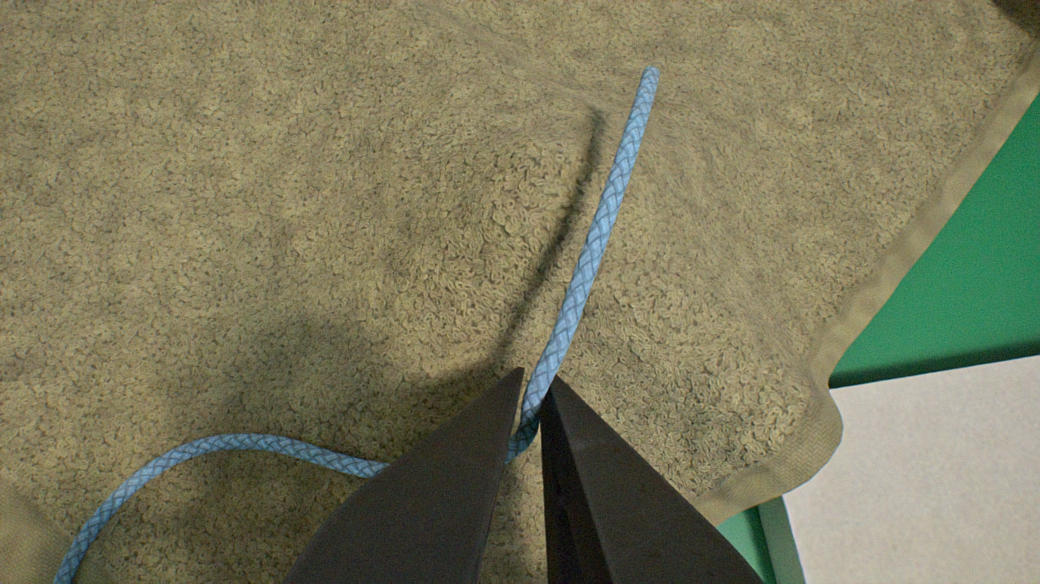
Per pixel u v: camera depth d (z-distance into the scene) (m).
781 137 0.218
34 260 0.183
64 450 0.167
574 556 0.103
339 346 0.161
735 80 0.222
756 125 0.215
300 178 0.192
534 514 0.164
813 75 0.231
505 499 0.163
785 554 0.168
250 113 0.204
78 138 0.197
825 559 0.161
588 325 0.144
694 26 0.233
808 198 0.211
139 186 0.194
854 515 0.165
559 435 0.109
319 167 0.190
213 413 0.172
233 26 0.216
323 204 0.185
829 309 0.194
